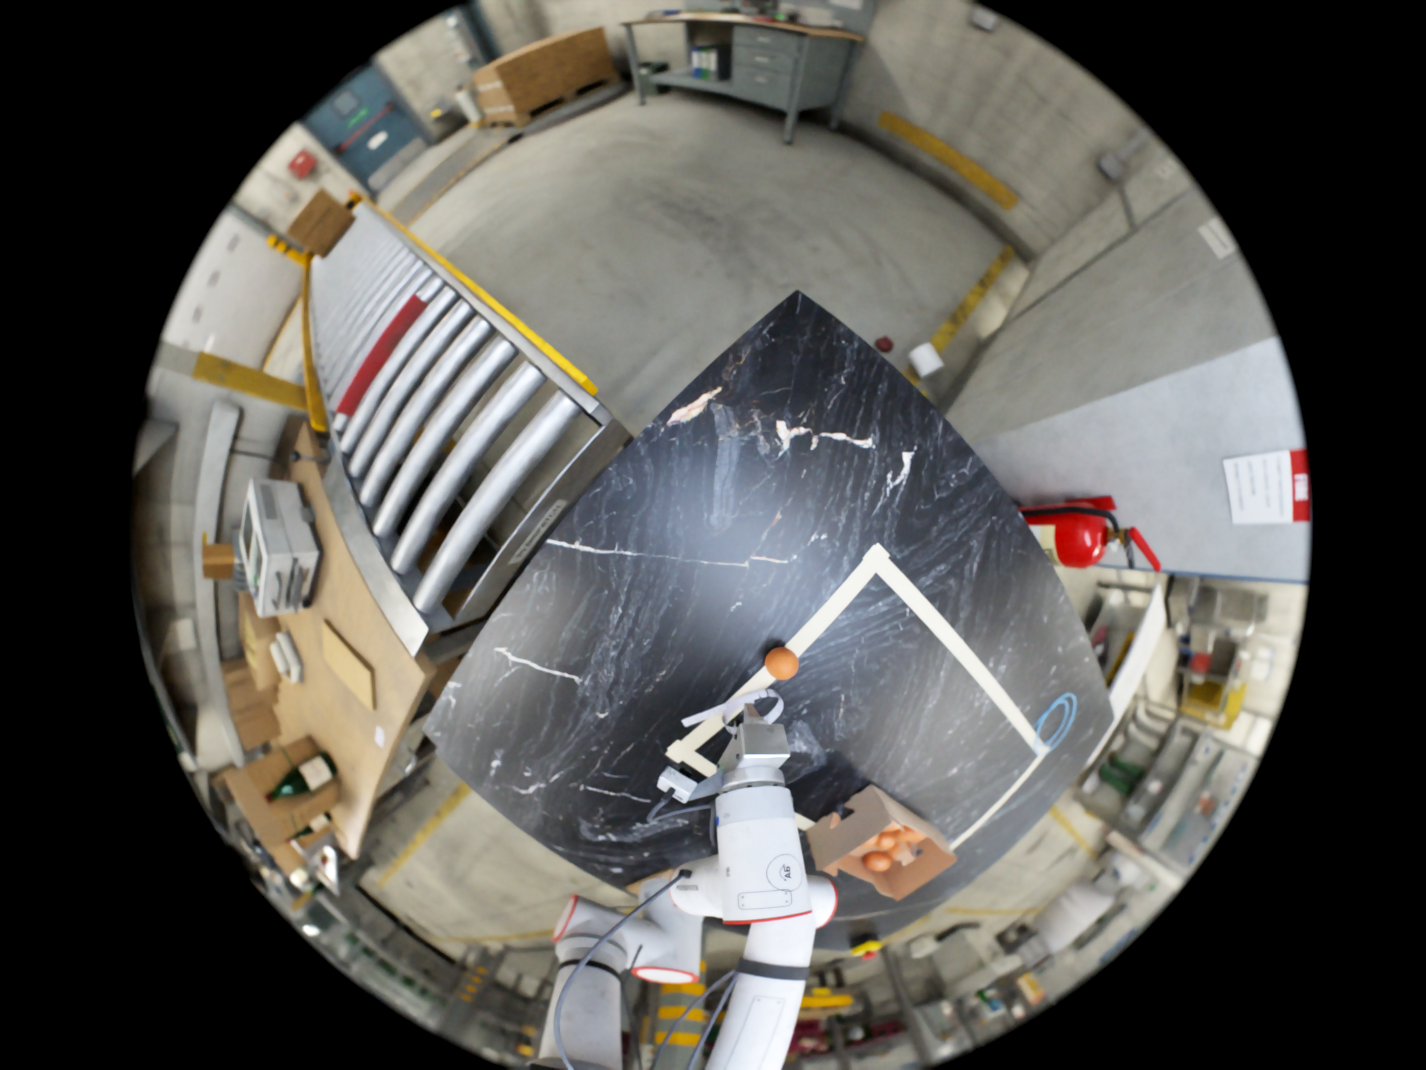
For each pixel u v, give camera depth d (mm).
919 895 422
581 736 433
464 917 1149
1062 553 464
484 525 427
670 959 227
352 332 454
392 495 416
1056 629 433
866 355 440
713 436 439
